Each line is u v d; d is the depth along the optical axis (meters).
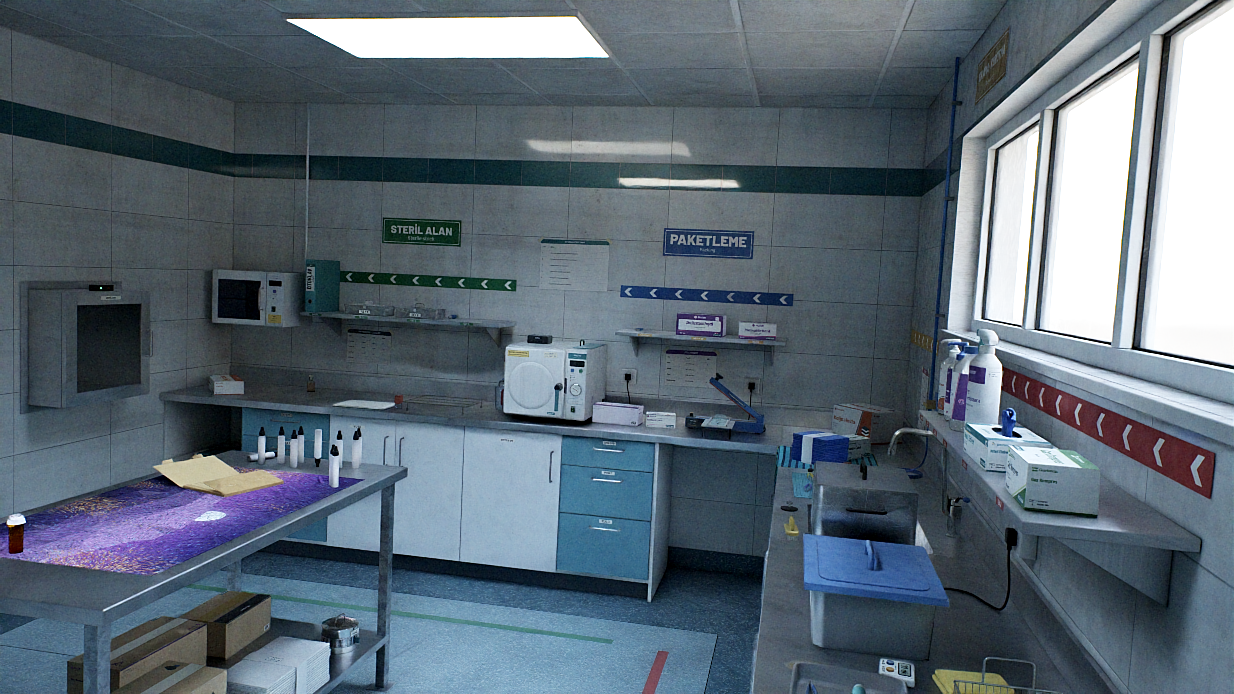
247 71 4.745
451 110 5.392
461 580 4.885
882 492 2.404
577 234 5.278
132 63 4.701
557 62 4.179
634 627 4.351
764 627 2.110
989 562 2.658
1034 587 2.194
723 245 5.099
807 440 4.034
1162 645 1.476
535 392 4.764
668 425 4.810
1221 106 1.685
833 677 1.819
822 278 4.999
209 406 5.606
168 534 2.593
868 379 4.983
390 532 3.565
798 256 5.019
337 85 4.994
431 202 5.457
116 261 4.799
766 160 5.021
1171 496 1.475
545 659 3.946
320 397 5.304
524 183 5.326
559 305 5.330
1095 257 2.336
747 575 5.194
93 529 2.610
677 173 5.131
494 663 3.883
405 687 3.627
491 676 3.758
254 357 5.781
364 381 5.613
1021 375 2.476
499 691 3.629
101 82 4.627
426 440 4.877
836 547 2.240
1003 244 3.405
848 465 2.709
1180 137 1.858
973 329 3.665
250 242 5.733
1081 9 2.157
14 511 4.277
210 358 5.612
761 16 3.302
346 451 4.982
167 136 5.119
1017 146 3.287
